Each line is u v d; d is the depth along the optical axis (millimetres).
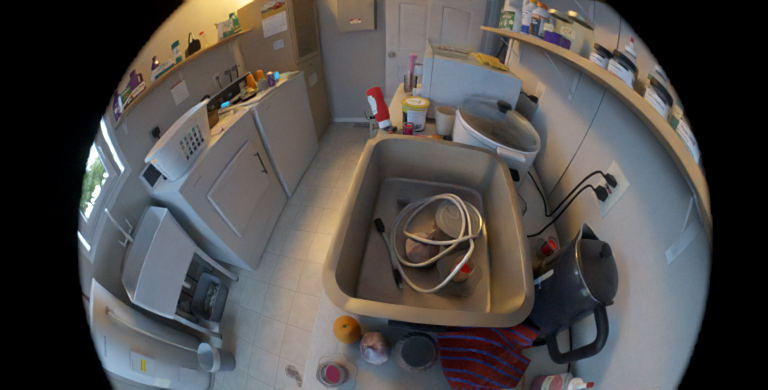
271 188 1418
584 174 381
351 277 307
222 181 864
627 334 178
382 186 444
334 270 246
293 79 1198
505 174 339
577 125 374
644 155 149
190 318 1022
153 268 512
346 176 1843
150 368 333
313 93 1719
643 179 168
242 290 1291
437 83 601
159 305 535
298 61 1252
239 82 1114
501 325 214
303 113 1536
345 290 273
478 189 436
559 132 476
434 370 342
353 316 393
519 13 306
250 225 1239
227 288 1264
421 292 314
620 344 189
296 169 1690
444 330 341
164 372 447
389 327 384
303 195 1734
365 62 1665
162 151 434
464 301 327
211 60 717
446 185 449
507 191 320
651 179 143
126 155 314
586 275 200
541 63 465
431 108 697
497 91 568
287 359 1086
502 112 440
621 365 162
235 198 1004
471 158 385
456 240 317
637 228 198
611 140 249
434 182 449
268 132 1171
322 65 1687
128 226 471
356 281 333
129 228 483
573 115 381
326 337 369
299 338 1164
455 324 217
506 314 220
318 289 1333
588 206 372
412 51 1410
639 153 164
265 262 1413
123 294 388
